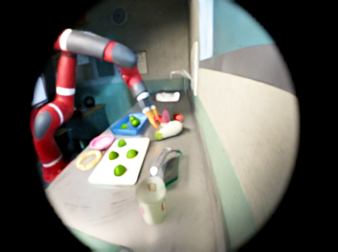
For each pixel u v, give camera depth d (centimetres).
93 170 47.7
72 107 71.1
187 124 79.3
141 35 162.0
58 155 63.8
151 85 190.6
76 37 40.5
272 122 10.7
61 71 59.2
